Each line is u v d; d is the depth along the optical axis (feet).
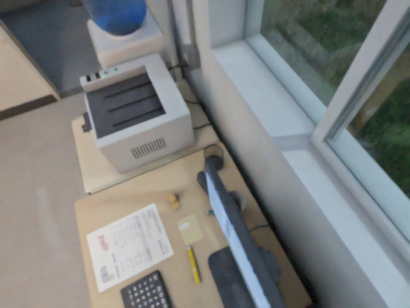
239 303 2.688
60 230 5.633
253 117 2.655
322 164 2.264
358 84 1.621
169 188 3.426
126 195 3.403
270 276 1.814
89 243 3.106
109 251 3.048
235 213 1.842
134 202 3.349
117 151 3.183
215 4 2.660
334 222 2.006
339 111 1.870
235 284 2.779
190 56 3.669
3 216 5.858
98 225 3.217
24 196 6.085
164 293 2.744
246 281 2.366
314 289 2.977
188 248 2.979
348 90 1.712
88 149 3.918
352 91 1.683
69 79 8.046
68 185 6.178
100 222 3.235
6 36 5.721
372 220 2.001
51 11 10.057
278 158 2.495
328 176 2.204
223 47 3.123
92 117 3.422
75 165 6.451
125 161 3.429
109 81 3.641
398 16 1.235
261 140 2.730
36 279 5.154
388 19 1.285
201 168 3.555
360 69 1.558
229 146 4.128
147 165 3.730
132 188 3.450
